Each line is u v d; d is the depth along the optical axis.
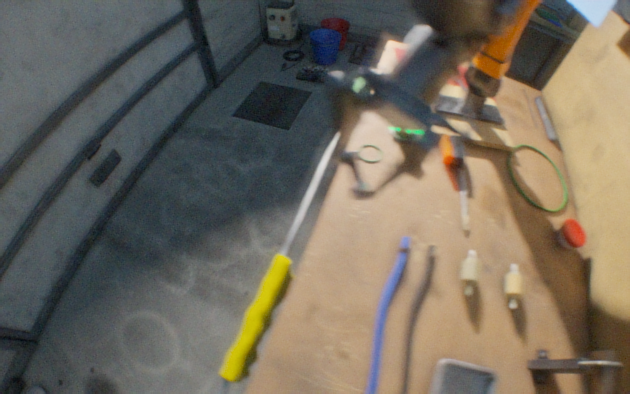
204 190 1.571
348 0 2.150
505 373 0.321
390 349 0.357
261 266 1.329
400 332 0.370
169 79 1.624
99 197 1.370
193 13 1.530
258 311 0.430
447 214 0.476
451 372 0.329
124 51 1.193
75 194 1.198
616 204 0.359
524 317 0.365
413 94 0.187
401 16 2.097
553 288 0.387
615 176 0.373
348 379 0.336
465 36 0.183
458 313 0.380
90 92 1.105
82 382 0.956
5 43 0.628
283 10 2.143
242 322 1.179
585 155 0.477
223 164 1.675
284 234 1.422
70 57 0.927
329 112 1.924
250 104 1.987
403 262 0.418
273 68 2.252
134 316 1.165
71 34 0.883
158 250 1.364
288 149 1.734
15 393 0.817
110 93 1.227
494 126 0.580
